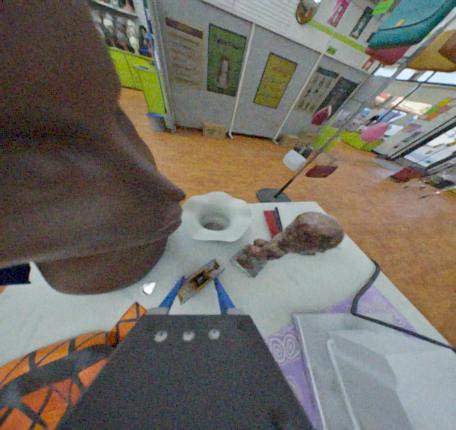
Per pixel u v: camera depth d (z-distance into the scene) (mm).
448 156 3522
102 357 127
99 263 139
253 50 1820
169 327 75
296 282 248
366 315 220
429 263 1391
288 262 274
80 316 164
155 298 191
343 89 2465
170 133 2371
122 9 3269
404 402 114
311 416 147
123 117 58
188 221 186
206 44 1702
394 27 486
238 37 1693
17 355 137
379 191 2472
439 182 3364
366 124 4818
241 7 3527
